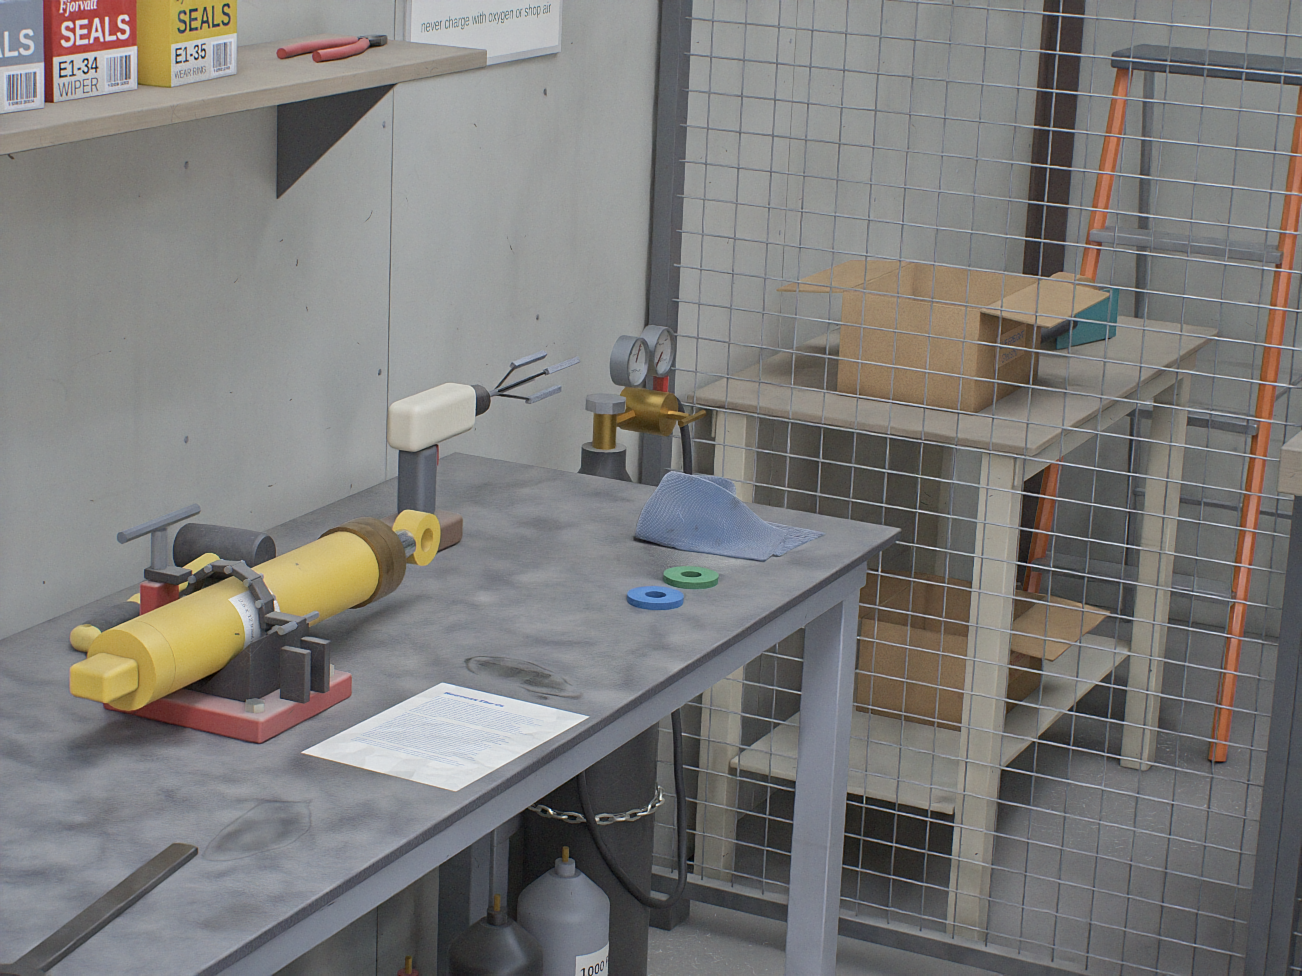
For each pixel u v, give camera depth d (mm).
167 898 2294
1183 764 5160
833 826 3487
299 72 2938
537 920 3448
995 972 4268
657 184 4107
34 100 2599
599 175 3971
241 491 3278
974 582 4209
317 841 2421
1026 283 4491
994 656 4221
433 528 3024
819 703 3447
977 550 4196
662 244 4124
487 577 3170
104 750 2606
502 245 3749
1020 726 4667
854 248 4880
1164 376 4785
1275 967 3948
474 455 3678
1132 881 4627
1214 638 5885
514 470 3615
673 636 2997
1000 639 4213
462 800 2526
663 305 4145
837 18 4655
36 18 2583
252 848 2401
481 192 3676
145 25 2777
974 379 4247
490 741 2671
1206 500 5748
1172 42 5731
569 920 3440
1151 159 5475
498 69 3666
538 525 3378
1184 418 4973
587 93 3900
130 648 2562
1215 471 5886
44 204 2871
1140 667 5077
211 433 3204
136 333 3046
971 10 5220
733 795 4505
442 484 3536
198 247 3125
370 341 3484
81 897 2289
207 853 2386
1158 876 4652
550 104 3808
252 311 3241
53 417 2939
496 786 2569
